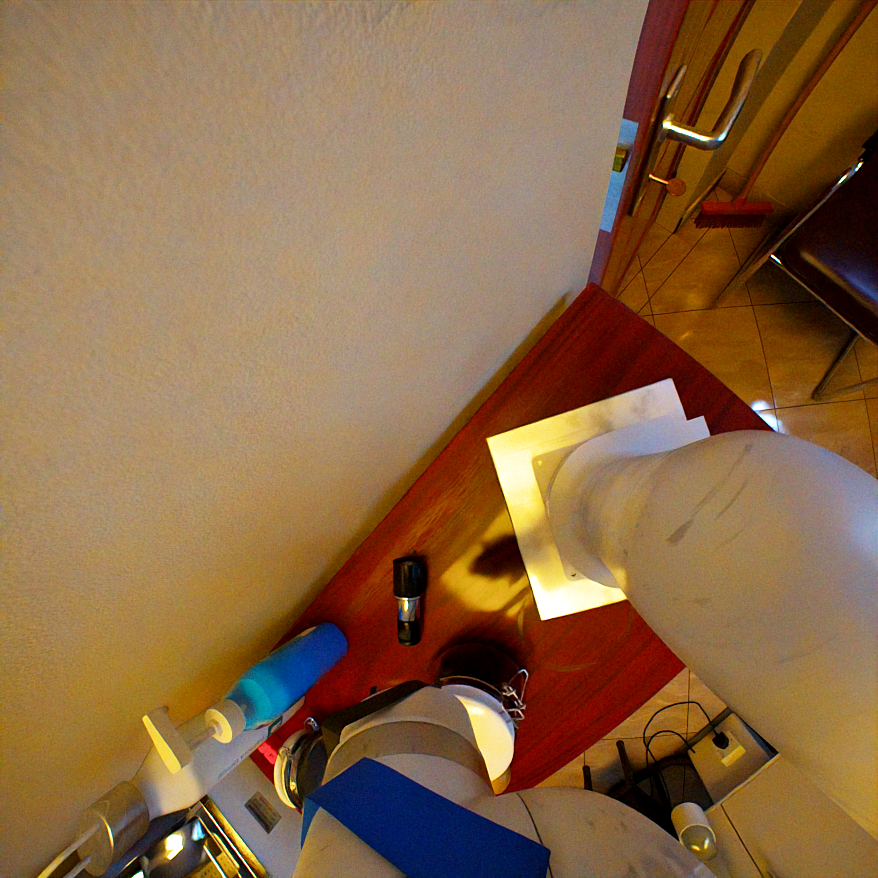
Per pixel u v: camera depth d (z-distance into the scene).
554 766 0.332
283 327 0.126
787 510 0.061
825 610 0.053
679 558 0.078
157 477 0.123
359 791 0.095
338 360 0.166
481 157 0.133
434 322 0.209
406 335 0.196
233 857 0.420
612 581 0.252
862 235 0.625
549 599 0.334
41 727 0.153
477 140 0.124
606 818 0.076
